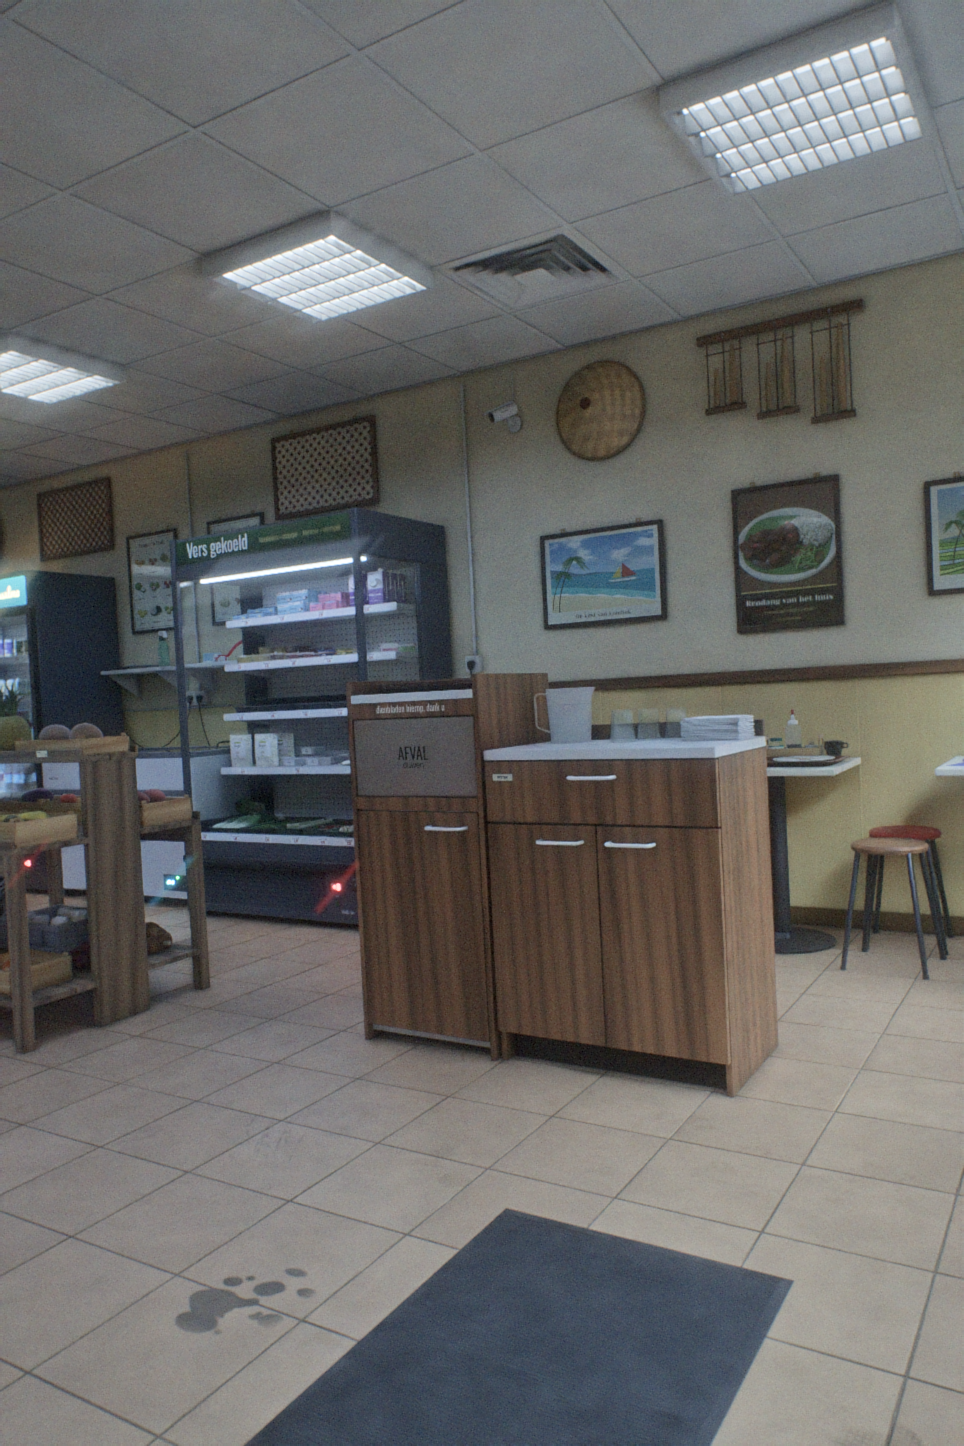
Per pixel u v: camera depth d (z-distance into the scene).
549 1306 1.781
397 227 3.608
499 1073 2.903
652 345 4.733
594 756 2.780
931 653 4.179
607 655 4.930
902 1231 1.972
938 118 3.077
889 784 4.286
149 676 6.617
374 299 4.067
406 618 5.335
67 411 5.579
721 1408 1.511
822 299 4.331
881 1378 1.561
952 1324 1.683
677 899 2.678
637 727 3.178
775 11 2.547
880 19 2.527
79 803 3.907
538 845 2.887
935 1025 3.119
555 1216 2.094
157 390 5.293
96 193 3.272
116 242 3.614
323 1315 1.794
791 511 4.428
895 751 4.267
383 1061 3.047
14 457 6.498
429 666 5.153
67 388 4.978
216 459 6.211
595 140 3.102
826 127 3.022
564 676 5.056
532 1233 2.025
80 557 6.913
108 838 3.575
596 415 4.747
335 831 4.974
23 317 4.245
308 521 4.842
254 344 4.697
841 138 3.016
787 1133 2.425
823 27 2.597
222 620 6.233
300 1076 2.958
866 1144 2.347
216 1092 2.867
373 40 2.581
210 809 5.557
